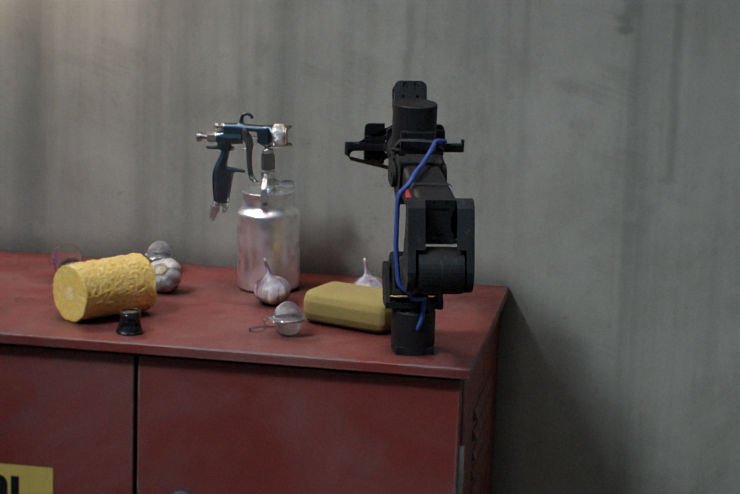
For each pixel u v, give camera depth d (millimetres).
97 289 3054
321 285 3140
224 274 3394
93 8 3399
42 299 3198
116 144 3440
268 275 3207
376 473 2975
